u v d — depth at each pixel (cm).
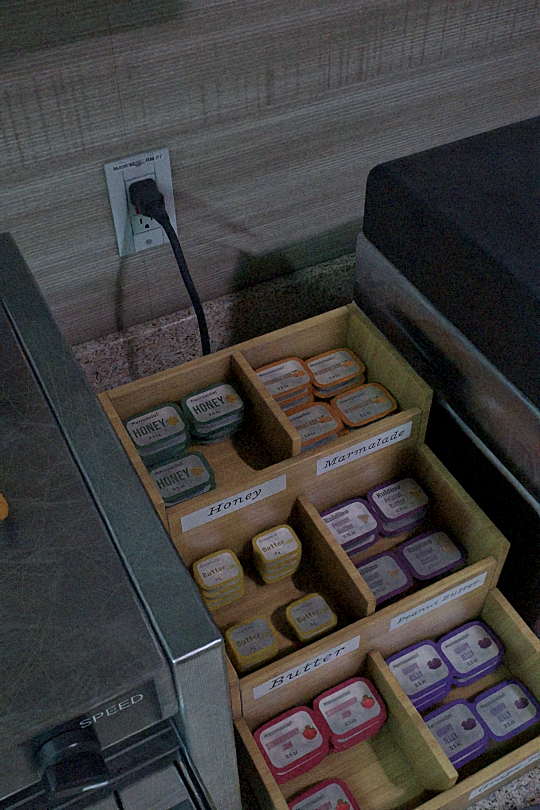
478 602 78.6
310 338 83.7
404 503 80.2
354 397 81.3
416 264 76.3
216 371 80.4
